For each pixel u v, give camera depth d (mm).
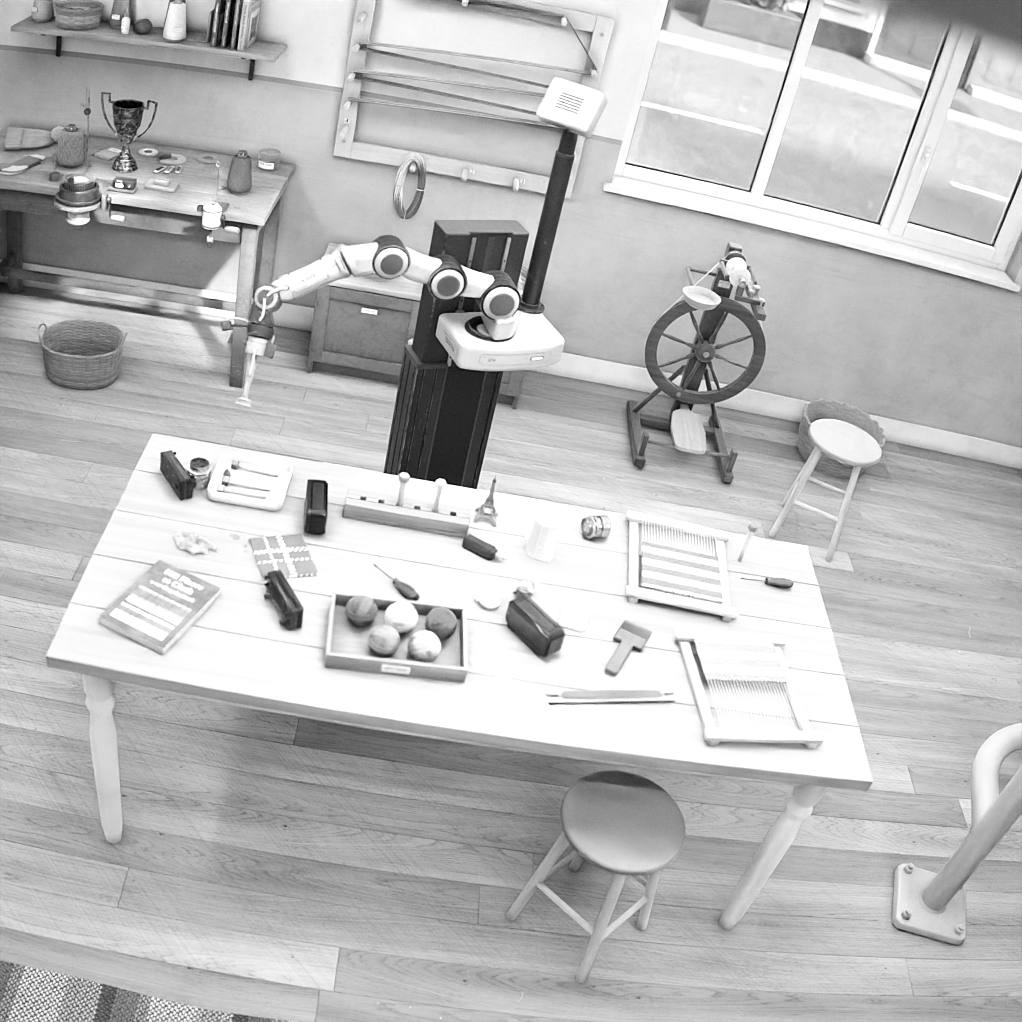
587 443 4632
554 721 2327
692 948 2763
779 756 2370
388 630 2338
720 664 2526
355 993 2474
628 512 2942
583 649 2525
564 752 2295
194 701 3095
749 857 3049
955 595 4301
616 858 2398
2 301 4622
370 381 4677
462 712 2295
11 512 3552
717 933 2815
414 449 3246
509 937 2692
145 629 2261
